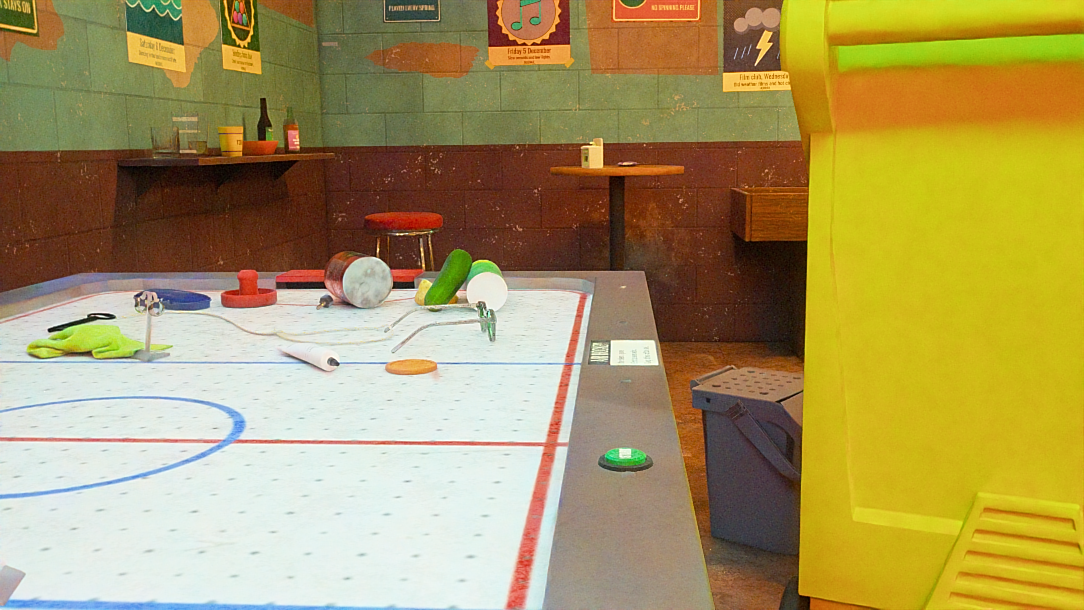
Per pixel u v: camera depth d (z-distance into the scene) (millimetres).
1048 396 1649
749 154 5102
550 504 755
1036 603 1670
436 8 5096
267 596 607
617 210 4615
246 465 858
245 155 3787
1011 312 1650
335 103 5214
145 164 3092
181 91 3548
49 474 841
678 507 685
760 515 2569
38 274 2671
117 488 804
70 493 794
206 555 669
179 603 599
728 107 5072
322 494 784
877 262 1726
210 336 1447
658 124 5111
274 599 603
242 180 4125
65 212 2802
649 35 5042
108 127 3039
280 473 835
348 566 649
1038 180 1600
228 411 1034
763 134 5081
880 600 1805
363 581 626
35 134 2658
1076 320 1612
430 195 5256
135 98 3209
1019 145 1603
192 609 591
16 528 722
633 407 945
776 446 2480
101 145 2998
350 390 1116
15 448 915
